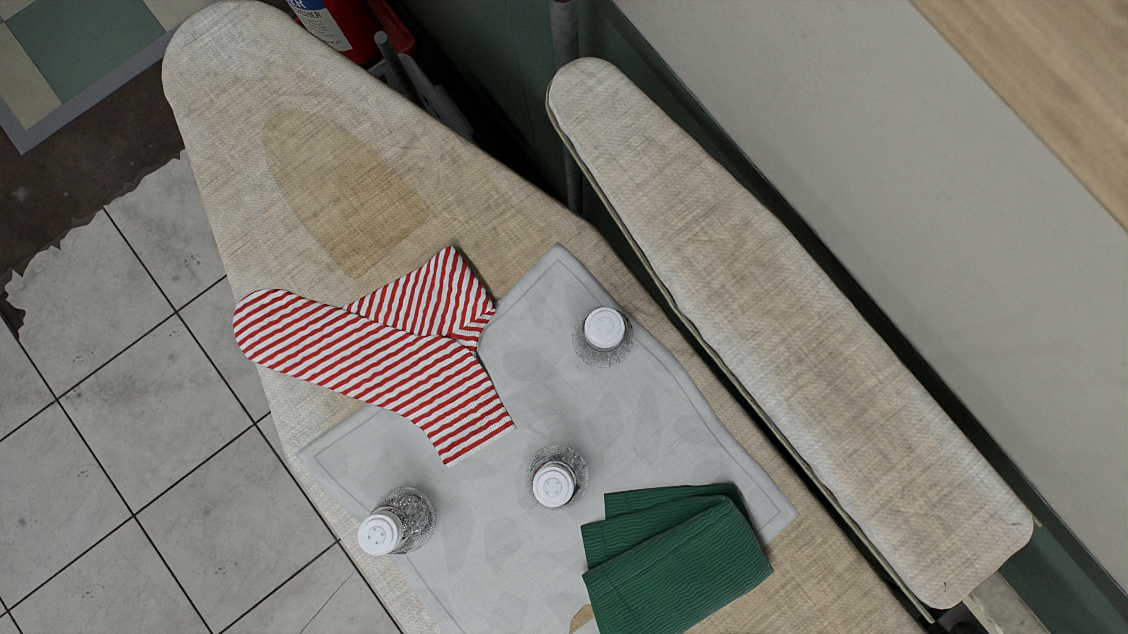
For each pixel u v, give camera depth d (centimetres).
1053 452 53.5
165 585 157.3
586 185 132.5
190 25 78.2
